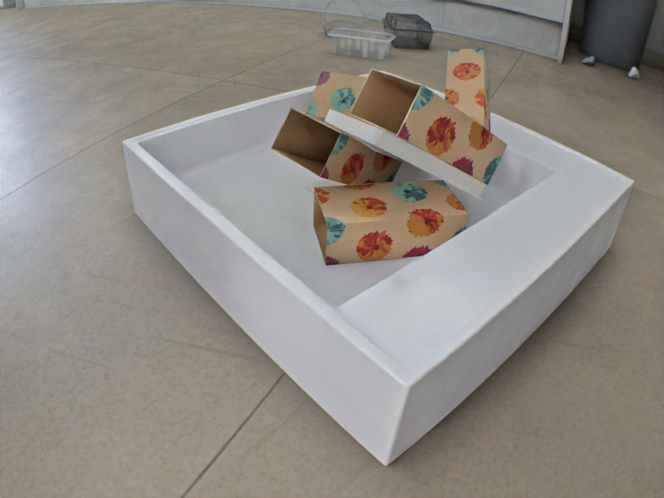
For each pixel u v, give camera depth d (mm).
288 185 683
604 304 556
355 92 732
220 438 412
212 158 718
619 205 571
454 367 372
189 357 486
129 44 1548
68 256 609
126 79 1212
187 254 569
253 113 731
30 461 367
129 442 400
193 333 513
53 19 2239
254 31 1634
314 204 588
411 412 357
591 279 595
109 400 435
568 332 519
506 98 1152
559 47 1511
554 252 449
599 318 536
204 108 1020
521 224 491
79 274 581
